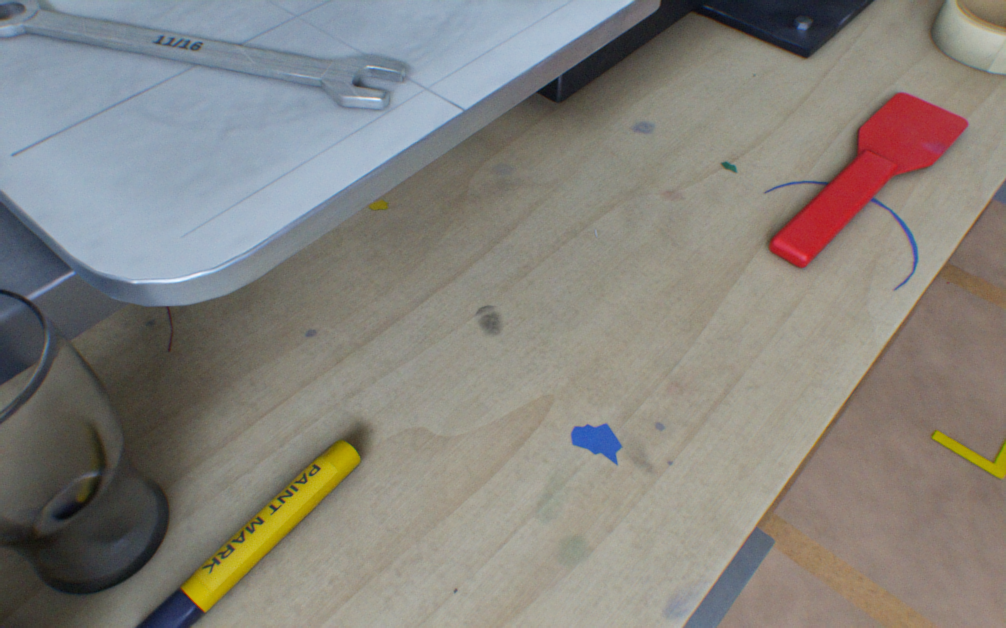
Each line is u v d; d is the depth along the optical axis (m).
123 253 0.305
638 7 0.442
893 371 1.561
